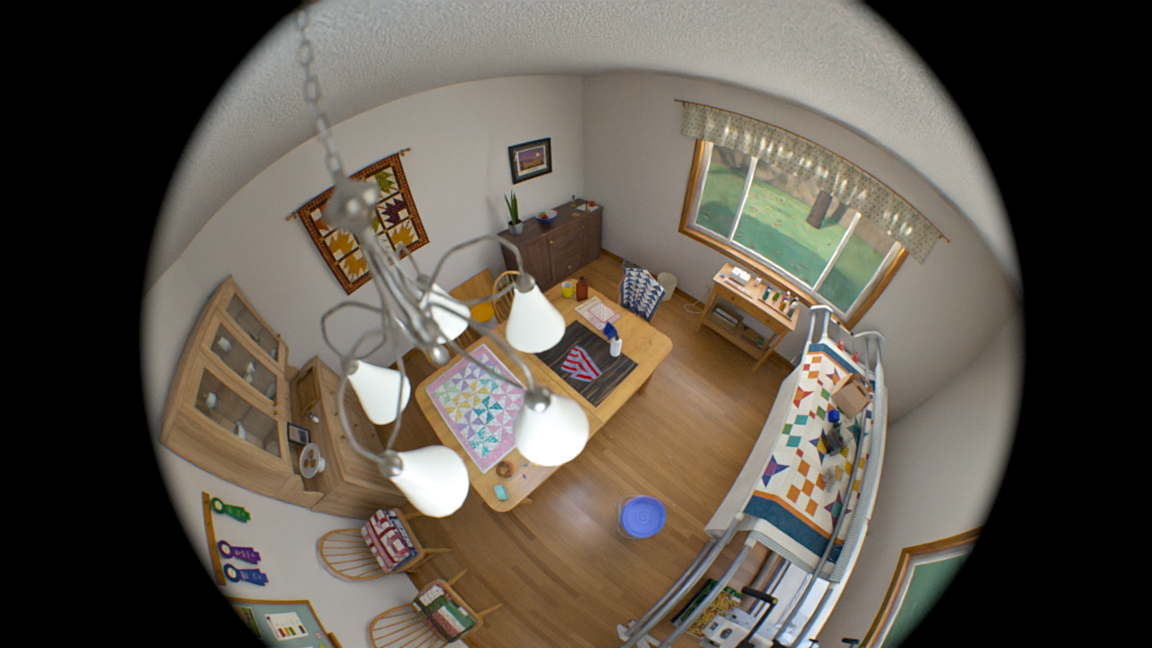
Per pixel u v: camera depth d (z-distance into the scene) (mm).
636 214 2816
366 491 1207
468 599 1192
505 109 1712
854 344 1531
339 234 1330
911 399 1175
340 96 396
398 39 220
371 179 1294
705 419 2137
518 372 1599
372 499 1285
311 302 1398
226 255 561
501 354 1683
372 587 782
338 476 1011
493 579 1331
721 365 2478
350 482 1064
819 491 834
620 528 1616
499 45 524
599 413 1433
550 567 1426
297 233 1047
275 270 1005
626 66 1169
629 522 1460
